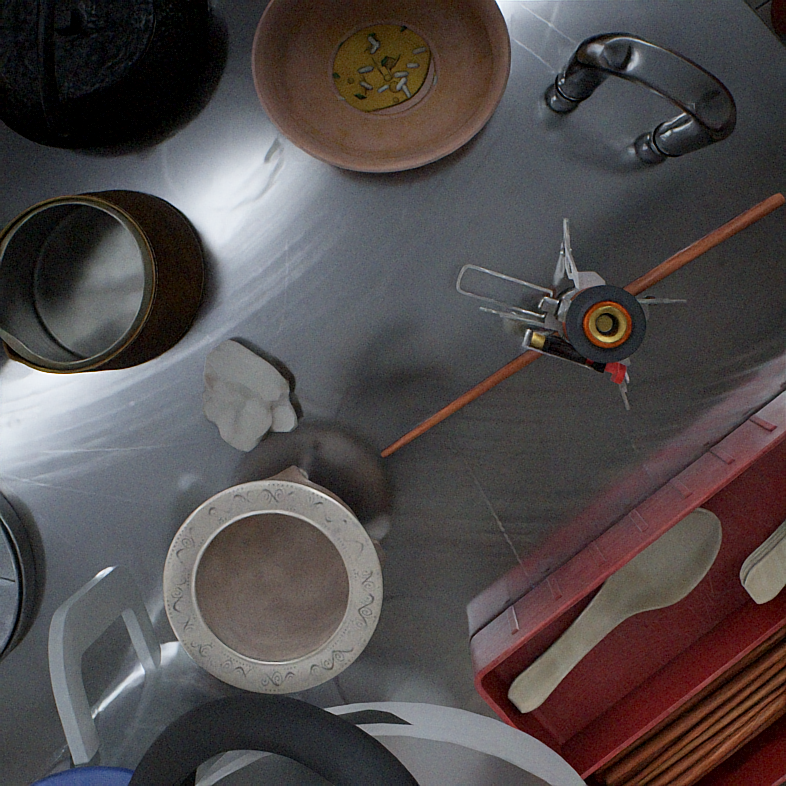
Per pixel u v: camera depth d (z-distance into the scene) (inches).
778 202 22.62
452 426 24.32
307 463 24.50
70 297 23.21
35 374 23.74
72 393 23.90
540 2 21.50
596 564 23.59
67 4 18.96
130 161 22.39
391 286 23.39
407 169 22.63
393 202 22.85
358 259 23.20
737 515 24.81
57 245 22.84
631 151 22.55
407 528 24.97
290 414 23.47
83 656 25.70
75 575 25.13
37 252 22.78
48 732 26.24
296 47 20.98
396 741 6.48
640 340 20.93
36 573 25.09
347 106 21.81
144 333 20.50
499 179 22.73
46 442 24.21
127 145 22.28
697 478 23.44
